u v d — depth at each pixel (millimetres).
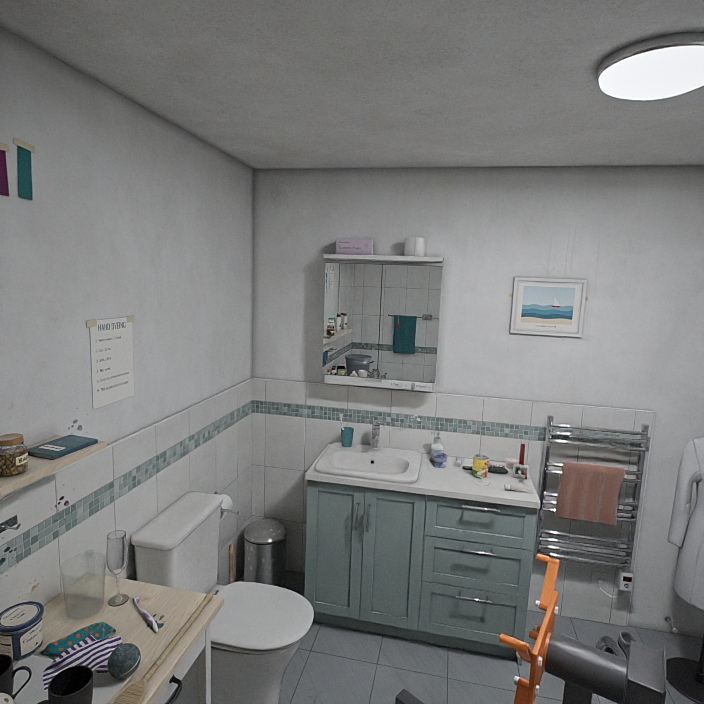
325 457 2539
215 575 2178
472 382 2629
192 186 2116
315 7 1067
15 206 1279
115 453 1720
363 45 1232
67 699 1013
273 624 1904
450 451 2695
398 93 1539
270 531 2732
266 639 1829
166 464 2042
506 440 2623
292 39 1215
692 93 1451
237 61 1352
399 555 2367
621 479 2424
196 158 2132
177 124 1950
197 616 1419
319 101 1635
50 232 1394
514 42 1187
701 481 2129
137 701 1114
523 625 2276
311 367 2808
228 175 2436
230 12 1100
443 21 1104
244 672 1851
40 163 1346
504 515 2233
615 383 2480
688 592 2171
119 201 1668
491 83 1435
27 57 1284
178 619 1403
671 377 2422
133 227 1749
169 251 1978
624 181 2350
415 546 2335
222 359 2504
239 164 2548
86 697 1043
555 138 1943
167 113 1820
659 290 2381
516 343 2554
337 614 2472
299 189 2684
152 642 1313
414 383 2549
